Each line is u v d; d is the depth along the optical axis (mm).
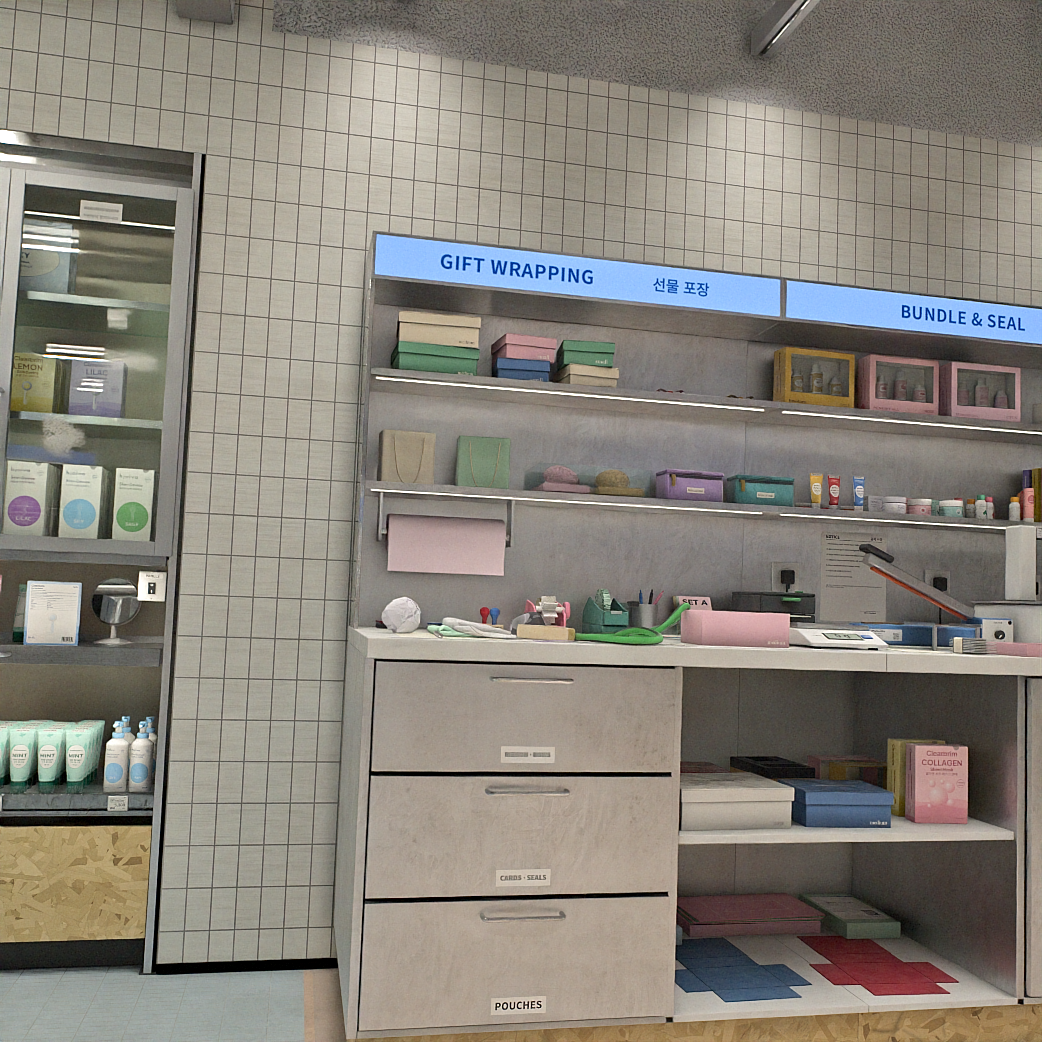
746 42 3000
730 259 2947
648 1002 2028
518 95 2840
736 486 2741
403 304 2694
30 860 2460
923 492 3011
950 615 3005
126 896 2501
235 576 2601
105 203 2574
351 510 2673
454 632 2086
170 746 2543
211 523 2596
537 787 2006
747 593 2661
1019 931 2233
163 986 2434
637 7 2933
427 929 1944
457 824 1968
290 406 2656
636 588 2804
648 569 2815
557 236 2839
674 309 2646
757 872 2831
